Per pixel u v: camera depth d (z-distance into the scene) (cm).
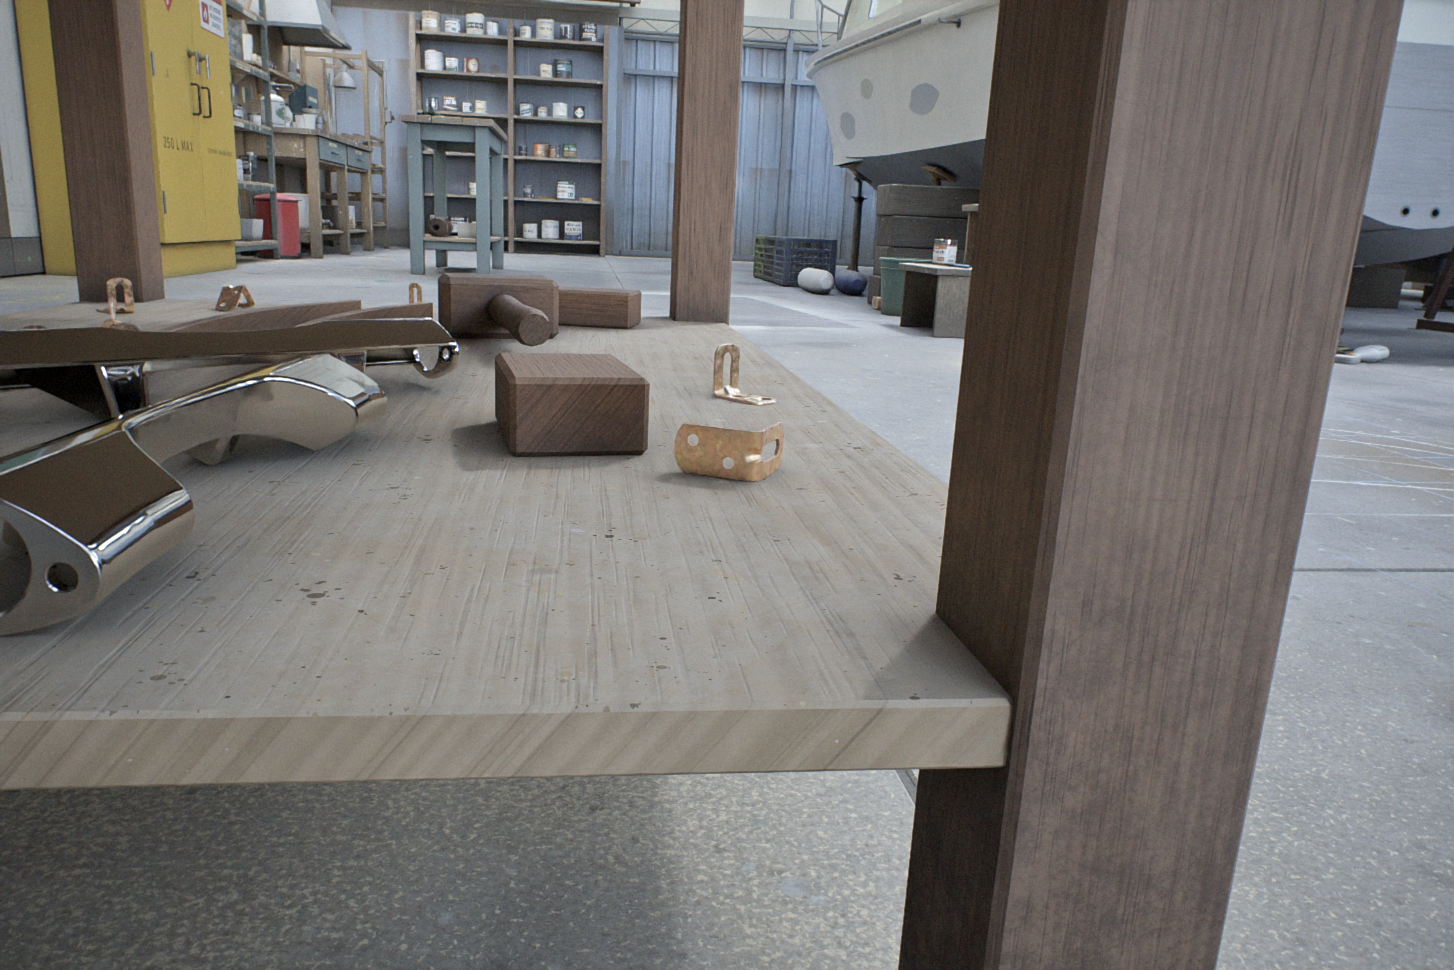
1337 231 23.8
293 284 485.9
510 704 25.0
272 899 54.1
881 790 67.5
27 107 455.3
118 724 23.8
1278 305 24.1
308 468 46.8
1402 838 64.8
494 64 1031.1
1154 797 27.2
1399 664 92.5
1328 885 59.6
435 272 640.2
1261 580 25.9
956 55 471.7
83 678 25.3
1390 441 205.0
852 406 216.7
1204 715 26.7
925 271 377.0
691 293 126.3
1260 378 24.5
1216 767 27.2
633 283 621.4
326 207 843.4
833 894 56.7
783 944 52.5
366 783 65.5
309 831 60.2
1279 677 88.5
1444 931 56.0
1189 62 22.4
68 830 59.2
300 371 48.4
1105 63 22.5
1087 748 26.6
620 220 1108.7
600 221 1075.8
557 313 101.1
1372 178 337.9
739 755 25.9
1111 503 24.9
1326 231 23.8
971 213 404.1
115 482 30.0
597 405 51.1
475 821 62.0
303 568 33.8
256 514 39.5
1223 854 27.9
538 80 1008.2
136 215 117.0
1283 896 58.4
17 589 30.9
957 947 30.2
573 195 1042.1
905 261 453.6
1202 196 23.2
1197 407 24.5
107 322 76.4
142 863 56.6
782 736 25.9
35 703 24.0
